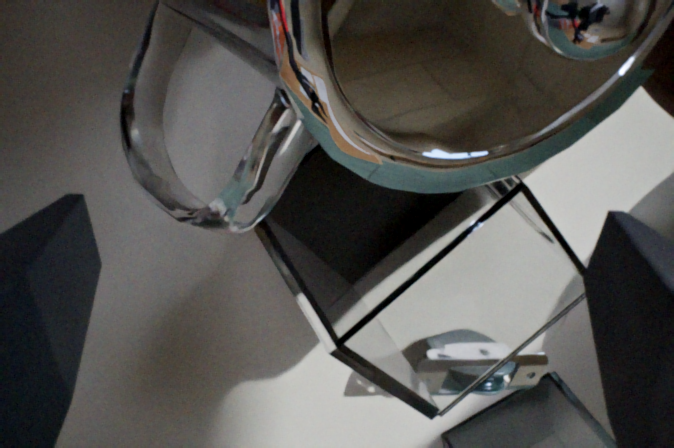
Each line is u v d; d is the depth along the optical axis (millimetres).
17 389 64
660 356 65
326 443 424
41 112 240
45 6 222
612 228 76
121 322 307
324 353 375
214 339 336
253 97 270
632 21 101
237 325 337
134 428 349
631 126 370
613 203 403
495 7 118
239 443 390
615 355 74
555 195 377
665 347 64
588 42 103
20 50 226
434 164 133
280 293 336
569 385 507
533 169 358
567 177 373
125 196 272
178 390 346
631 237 71
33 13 222
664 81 255
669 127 384
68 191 261
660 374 65
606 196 396
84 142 253
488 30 120
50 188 258
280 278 331
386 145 126
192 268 306
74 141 251
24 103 236
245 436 388
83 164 258
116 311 302
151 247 291
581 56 106
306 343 365
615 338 74
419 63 118
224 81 261
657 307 65
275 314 343
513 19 121
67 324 73
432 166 133
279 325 349
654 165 398
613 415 74
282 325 349
